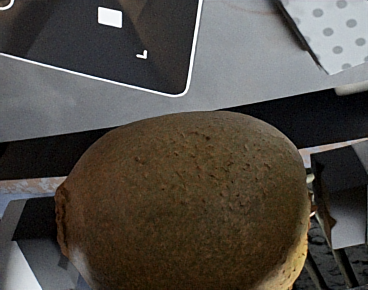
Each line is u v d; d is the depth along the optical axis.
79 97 0.328
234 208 0.084
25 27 0.273
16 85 0.337
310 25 0.226
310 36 0.230
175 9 0.243
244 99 0.295
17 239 0.096
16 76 0.331
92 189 0.089
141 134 0.095
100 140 0.100
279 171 0.092
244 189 0.086
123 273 0.083
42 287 0.101
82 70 0.283
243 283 0.084
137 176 0.087
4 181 0.424
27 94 0.340
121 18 0.254
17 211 0.106
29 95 0.340
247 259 0.083
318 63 0.247
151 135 0.094
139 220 0.083
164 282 0.082
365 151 0.102
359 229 0.096
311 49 0.235
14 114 0.358
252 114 0.378
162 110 0.317
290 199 0.090
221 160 0.089
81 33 0.266
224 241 0.082
